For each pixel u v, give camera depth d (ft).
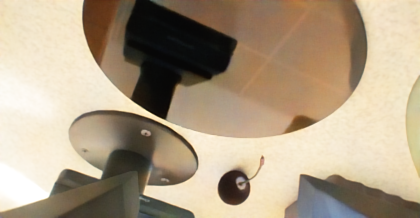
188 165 1.062
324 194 0.266
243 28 0.673
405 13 0.607
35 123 1.070
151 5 0.671
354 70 0.700
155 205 0.786
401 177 0.950
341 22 0.627
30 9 0.745
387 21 0.623
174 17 0.682
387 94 0.746
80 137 1.050
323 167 0.978
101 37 0.753
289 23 0.647
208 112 0.873
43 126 1.075
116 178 0.306
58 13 0.740
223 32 0.688
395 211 0.221
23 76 0.914
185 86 0.819
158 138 0.982
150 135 0.977
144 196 0.795
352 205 0.233
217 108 0.856
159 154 1.033
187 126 0.930
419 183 0.956
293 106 0.805
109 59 0.797
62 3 0.719
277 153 0.968
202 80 0.795
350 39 0.650
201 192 1.209
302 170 1.007
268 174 1.053
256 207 1.219
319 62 0.701
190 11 0.666
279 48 0.693
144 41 0.740
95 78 0.871
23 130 1.113
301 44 0.677
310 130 0.874
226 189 1.009
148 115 0.943
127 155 1.013
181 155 1.027
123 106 0.934
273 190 1.116
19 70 0.899
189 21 0.683
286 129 0.869
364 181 0.993
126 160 1.005
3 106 1.033
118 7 0.688
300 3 0.614
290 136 0.904
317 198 0.279
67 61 0.844
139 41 0.742
